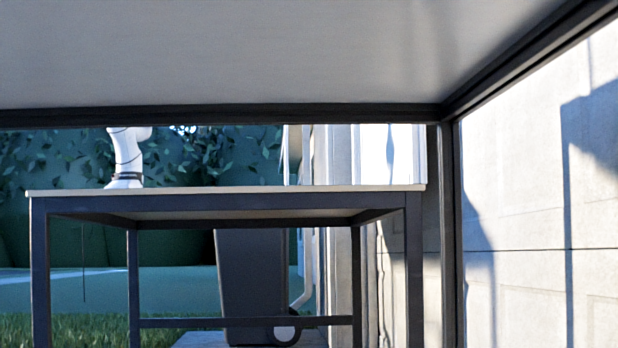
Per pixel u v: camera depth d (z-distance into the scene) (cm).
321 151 561.8
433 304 308.8
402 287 378.9
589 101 156.0
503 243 215.2
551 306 180.2
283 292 505.8
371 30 114.3
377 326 461.6
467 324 256.2
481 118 236.8
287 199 259.7
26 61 124.5
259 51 125.2
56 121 164.9
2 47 115.0
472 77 145.6
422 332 260.9
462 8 103.7
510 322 210.0
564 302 172.6
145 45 118.9
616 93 141.5
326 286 535.1
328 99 166.5
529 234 193.2
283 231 505.6
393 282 404.6
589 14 92.3
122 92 152.9
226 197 258.5
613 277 144.5
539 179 185.6
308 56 129.3
